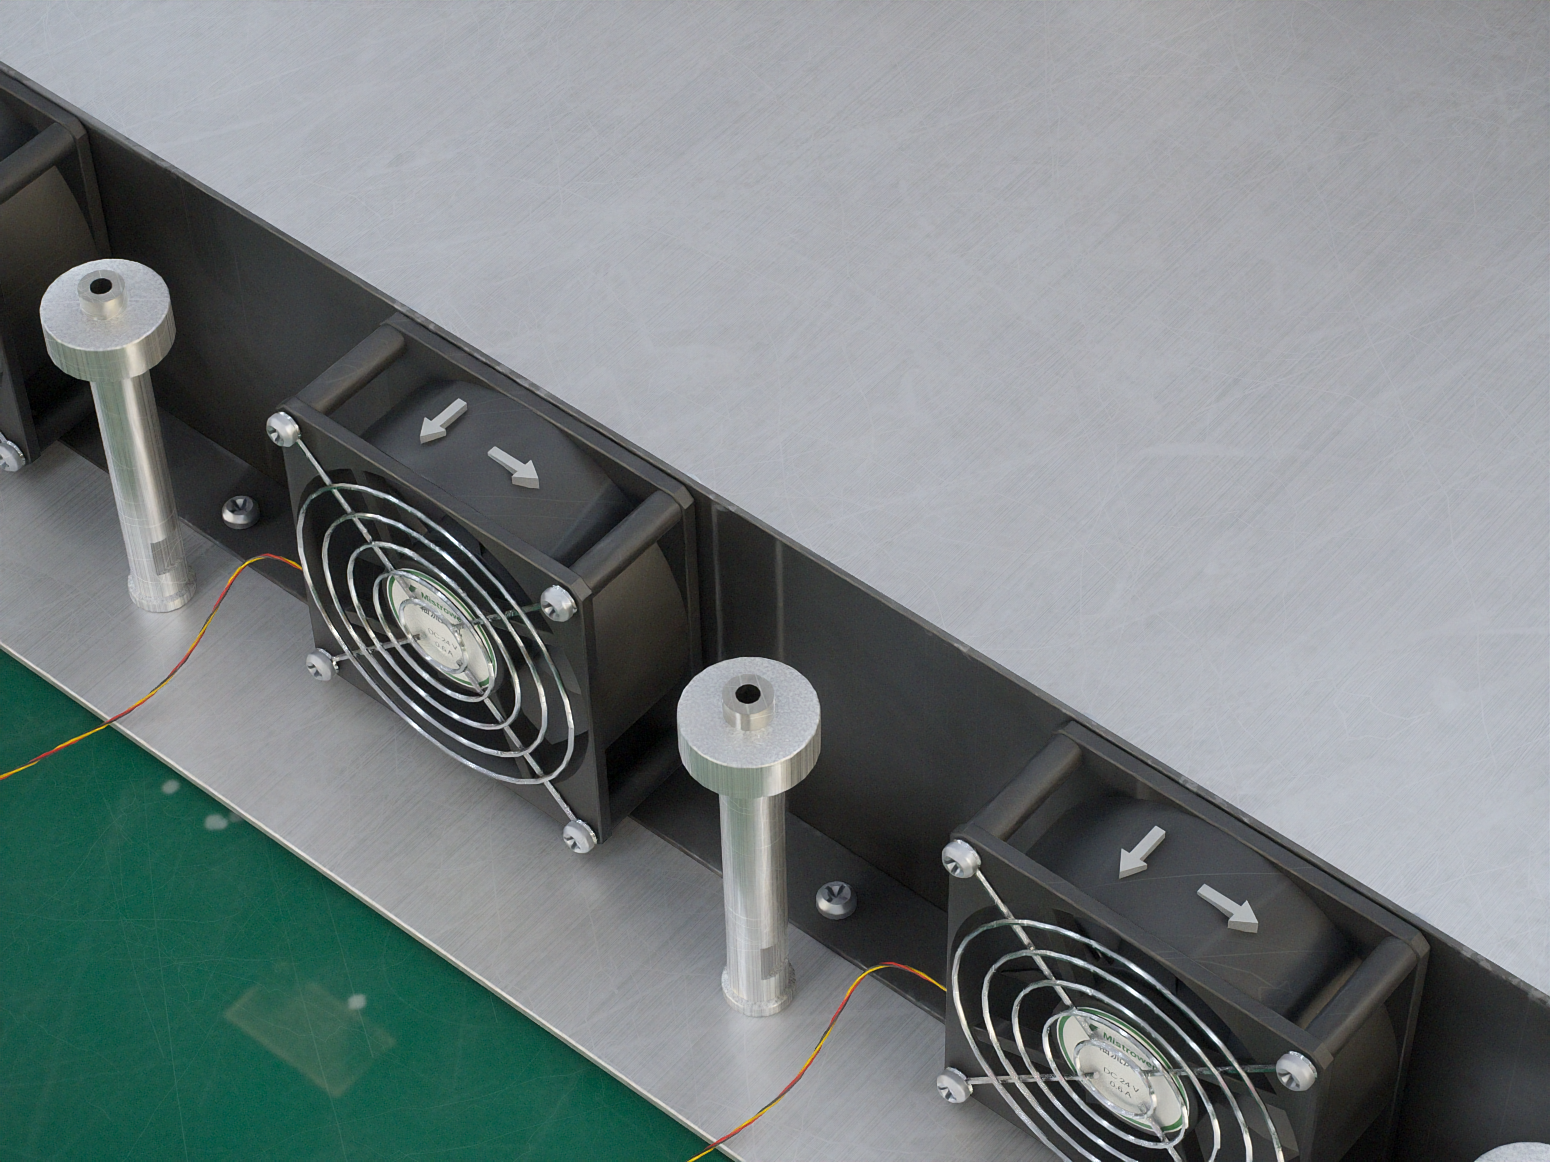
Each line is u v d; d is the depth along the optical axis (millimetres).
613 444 868
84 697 949
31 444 986
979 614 961
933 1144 861
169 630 963
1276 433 999
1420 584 965
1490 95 1081
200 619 965
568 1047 892
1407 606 960
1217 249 1043
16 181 932
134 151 934
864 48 1098
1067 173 1063
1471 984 778
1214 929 781
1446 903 901
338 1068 889
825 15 1107
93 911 919
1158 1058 800
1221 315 1027
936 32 1102
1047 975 805
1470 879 906
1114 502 984
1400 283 1033
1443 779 925
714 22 1106
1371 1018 793
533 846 917
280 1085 887
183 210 936
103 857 930
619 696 879
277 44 1104
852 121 1078
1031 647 954
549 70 1094
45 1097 886
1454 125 1073
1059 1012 809
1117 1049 803
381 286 1040
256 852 930
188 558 978
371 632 913
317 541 918
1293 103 1080
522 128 1079
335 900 920
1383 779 925
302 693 949
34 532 985
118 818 937
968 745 849
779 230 1051
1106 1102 818
